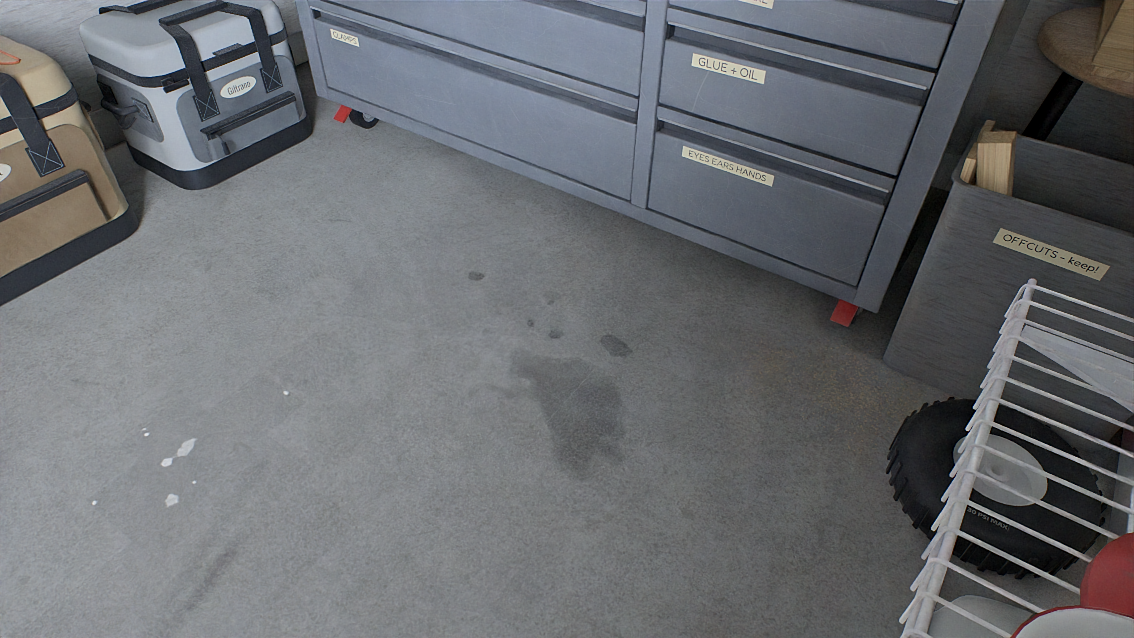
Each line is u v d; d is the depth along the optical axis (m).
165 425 1.086
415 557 0.934
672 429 1.093
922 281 1.064
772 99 1.041
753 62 1.028
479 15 1.263
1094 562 0.412
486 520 0.975
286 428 1.085
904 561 0.939
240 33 1.470
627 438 1.080
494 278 1.349
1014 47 1.374
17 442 1.059
